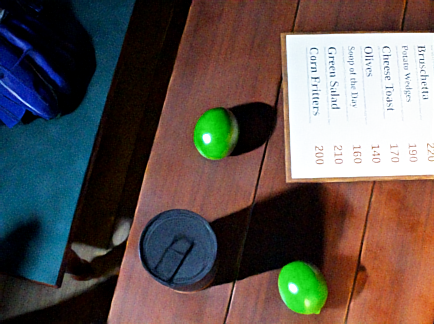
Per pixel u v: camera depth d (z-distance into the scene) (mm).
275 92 1099
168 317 1034
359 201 1057
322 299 989
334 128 1075
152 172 1081
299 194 1064
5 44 1334
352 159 1063
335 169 1061
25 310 1809
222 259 1049
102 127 1425
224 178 1074
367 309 1023
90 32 1451
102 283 1815
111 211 1854
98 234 1842
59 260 1354
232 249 1051
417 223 1046
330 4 1126
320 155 1067
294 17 1125
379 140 1067
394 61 1093
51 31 1398
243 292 1037
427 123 1069
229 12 1131
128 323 1035
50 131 1410
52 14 1465
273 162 1076
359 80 1089
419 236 1042
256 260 1046
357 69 1093
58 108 1396
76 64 1438
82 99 1421
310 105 1084
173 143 1089
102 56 1439
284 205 1061
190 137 1090
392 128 1070
